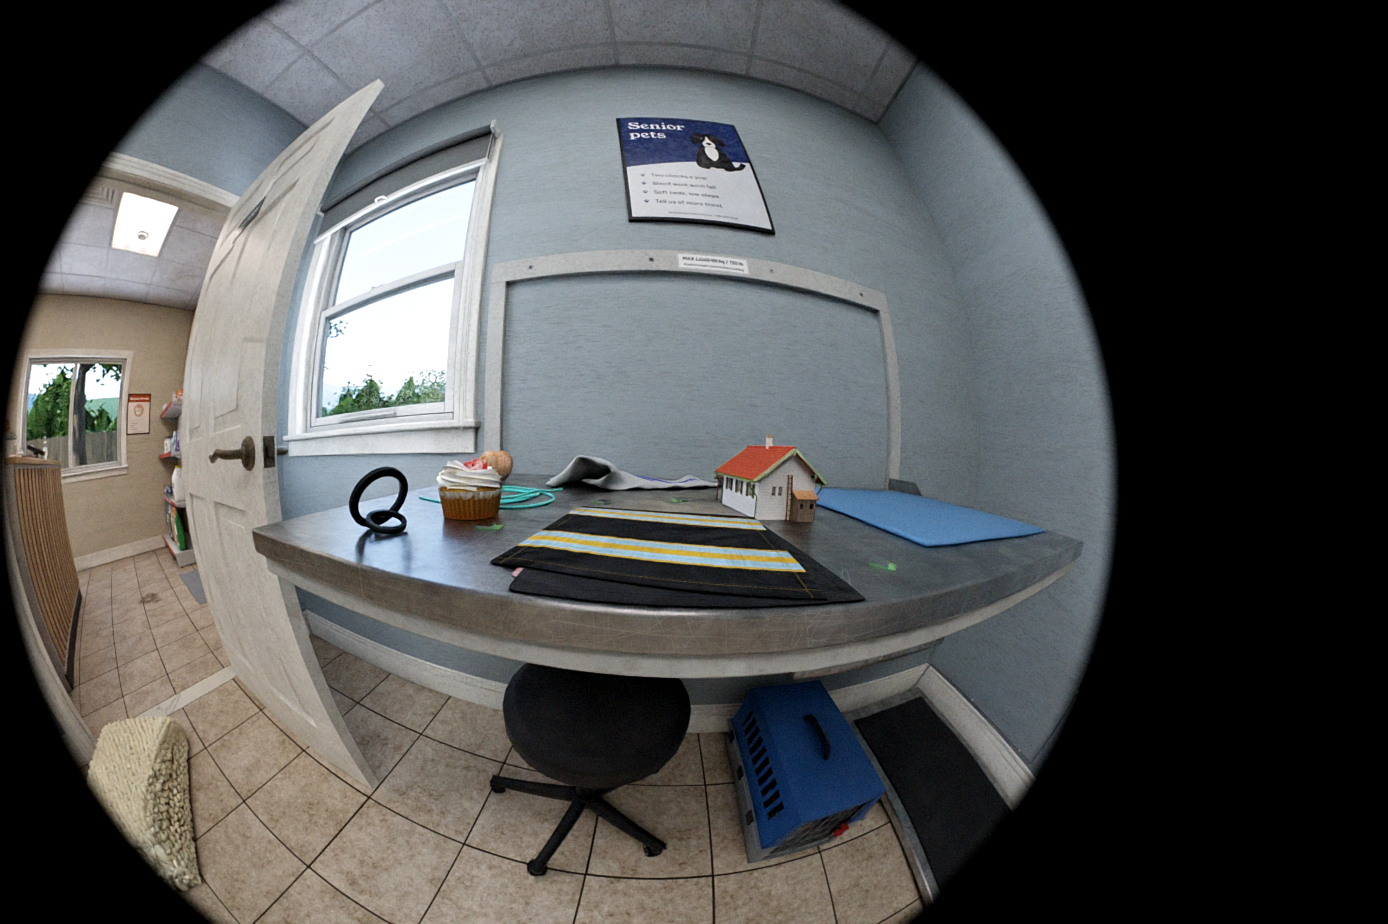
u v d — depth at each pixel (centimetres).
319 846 24.8
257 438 37.5
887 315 49.2
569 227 70.3
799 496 25.6
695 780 59.7
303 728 53.1
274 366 37.7
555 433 79.0
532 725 39.9
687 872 30.1
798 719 50.6
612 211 66.9
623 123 57.9
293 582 19.2
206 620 92.1
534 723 40.3
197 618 89.3
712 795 52.7
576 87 57.6
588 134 62.6
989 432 36.1
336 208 84.0
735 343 65.7
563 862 37.6
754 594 12.1
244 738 45.0
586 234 69.7
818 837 22.9
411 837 38.7
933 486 52.3
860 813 19.5
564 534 22.5
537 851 40.8
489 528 24.6
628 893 27.2
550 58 47.0
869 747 42.3
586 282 71.9
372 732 72.4
